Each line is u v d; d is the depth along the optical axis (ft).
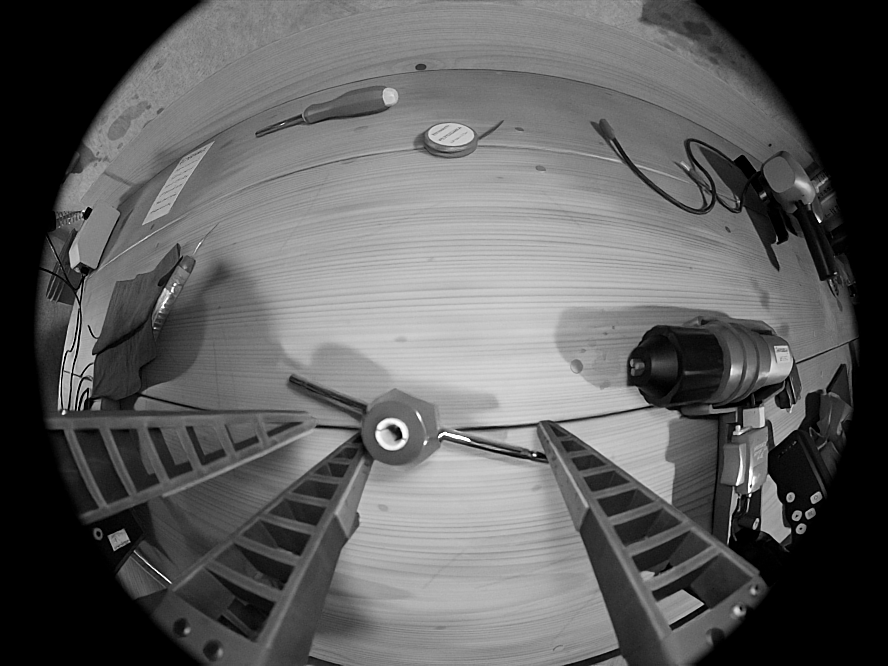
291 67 0.632
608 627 0.290
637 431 0.423
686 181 0.600
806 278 0.488
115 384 0.481
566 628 0.306
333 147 0.650
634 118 0.690
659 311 0.482
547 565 0.364
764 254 0.520
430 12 0.504
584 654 0.268
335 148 0.648
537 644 0.298
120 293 0.592
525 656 0.287
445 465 0.429
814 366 0.387
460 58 0.723
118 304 0.577
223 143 0.770
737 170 0.649
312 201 0.591
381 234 0.548
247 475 0.424
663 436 0.414
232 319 0.517
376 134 0.653
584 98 0.714
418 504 0.412
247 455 0.183
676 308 0.482
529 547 0.379
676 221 0.546
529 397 0.453
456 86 0.728
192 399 0.469
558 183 0.575
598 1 0.374
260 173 0.652
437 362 0.475
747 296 0.481
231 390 0.473
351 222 0.562
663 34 0.398
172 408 0.463
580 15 0.465
